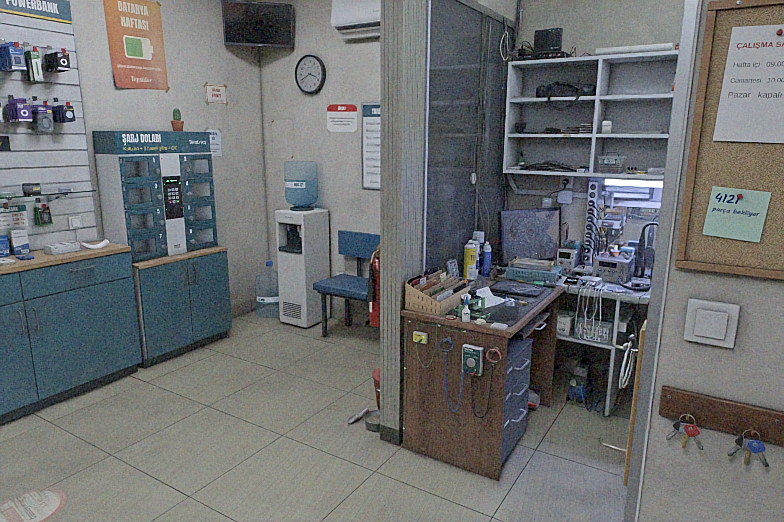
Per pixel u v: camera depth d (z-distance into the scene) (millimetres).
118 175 3458
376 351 4050
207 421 3043
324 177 4541
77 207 3495
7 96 3085
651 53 2901
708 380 1000
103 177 3551
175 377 3594
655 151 3186
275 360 3876
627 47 2982
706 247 953
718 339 968
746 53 870
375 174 4257
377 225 4346
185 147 3838
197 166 4126
